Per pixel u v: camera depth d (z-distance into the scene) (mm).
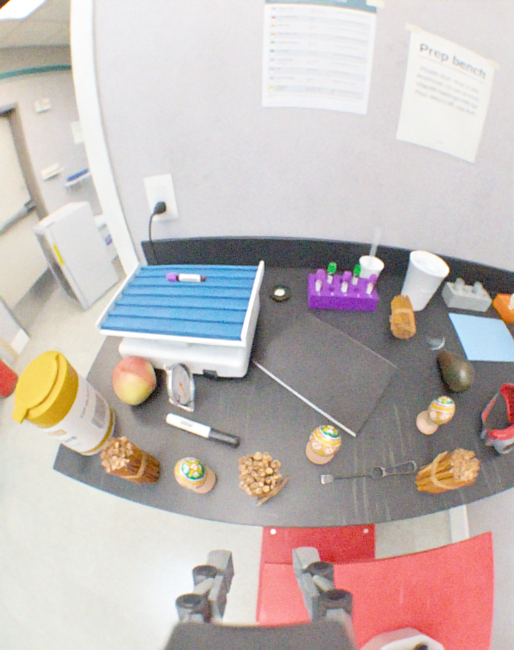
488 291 683
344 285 549
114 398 403
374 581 253
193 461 282
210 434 363
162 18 186
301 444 377
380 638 171
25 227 1423
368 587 247
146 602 602
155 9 162
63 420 247
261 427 393
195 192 527
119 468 241
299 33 250
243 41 262
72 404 262
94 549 719
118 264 2298
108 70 251
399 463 349
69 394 257
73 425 266
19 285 1487
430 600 213
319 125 410
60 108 1163
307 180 509
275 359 471
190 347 418
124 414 385
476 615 165
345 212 565
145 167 462
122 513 894
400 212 550
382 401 429
